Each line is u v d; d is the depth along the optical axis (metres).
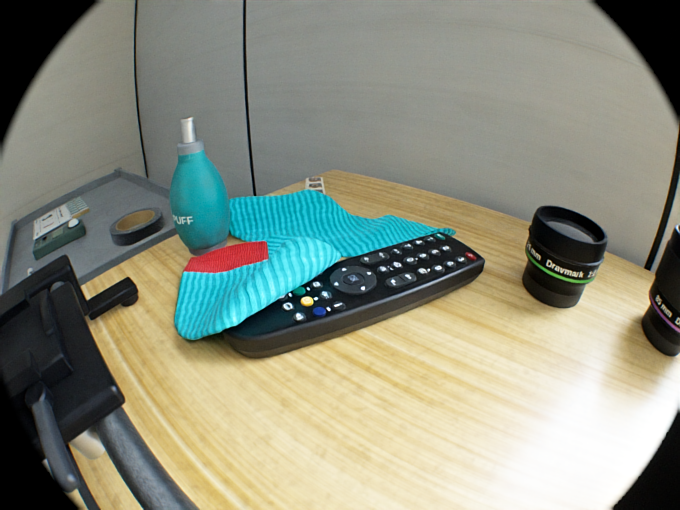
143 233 0.476
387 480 0.122
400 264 0.227
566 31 0.217
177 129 0.784
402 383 0.171
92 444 0.083
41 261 0.432
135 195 0.690
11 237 0.497
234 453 0.132
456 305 0.226
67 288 0.128
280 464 0.129
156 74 0.749
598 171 0.275
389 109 0.412
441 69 0.340
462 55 0.314
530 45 0.256
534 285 0.227
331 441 0.141
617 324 0.194
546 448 0.124
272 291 0.183
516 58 0.276
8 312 0.084
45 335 0.084
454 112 0.360
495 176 0.366
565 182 0.310
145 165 1.043
